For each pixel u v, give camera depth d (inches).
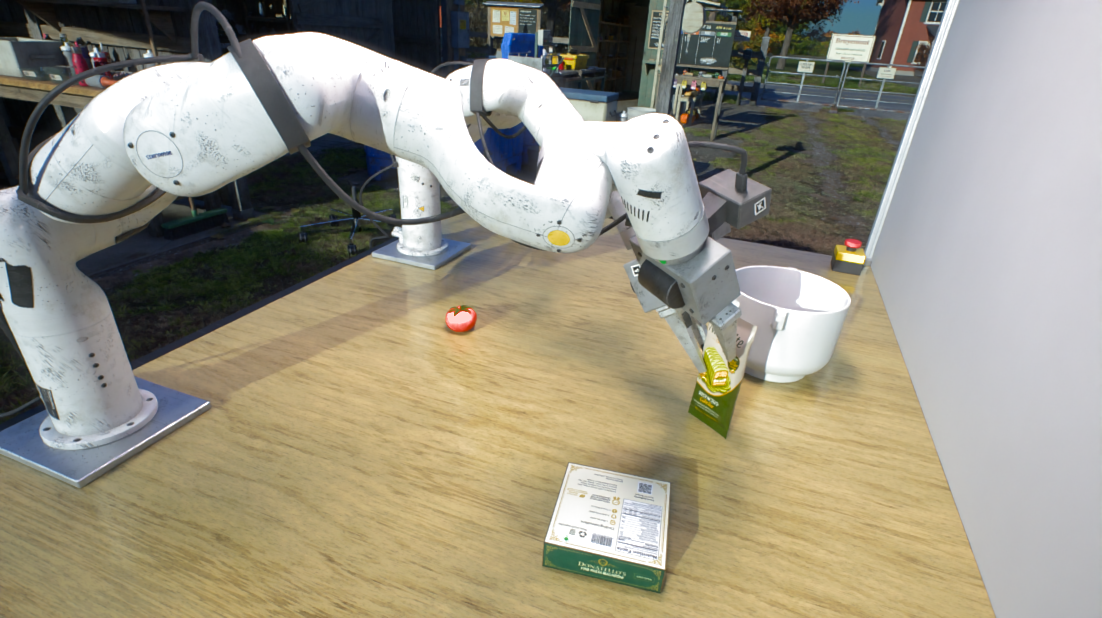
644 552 23.01
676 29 146.75
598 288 50.42
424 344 39.73
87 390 27.19
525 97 36.72
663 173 19.45
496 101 36.05
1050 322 23.89
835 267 57.86
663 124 19.52
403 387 34.89
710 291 23.38
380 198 179.36
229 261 126.55
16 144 175.93
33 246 23.55
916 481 30.06
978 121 37.84
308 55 17.63
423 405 33.37
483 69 36.21
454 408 33.30
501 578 23.19
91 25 146.44
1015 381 25.61
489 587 22.78
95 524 24.34
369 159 195.66
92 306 26.41
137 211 25.22
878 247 58.42
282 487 26.91
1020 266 27.58
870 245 59.93
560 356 39.41
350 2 297.23
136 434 28.89
